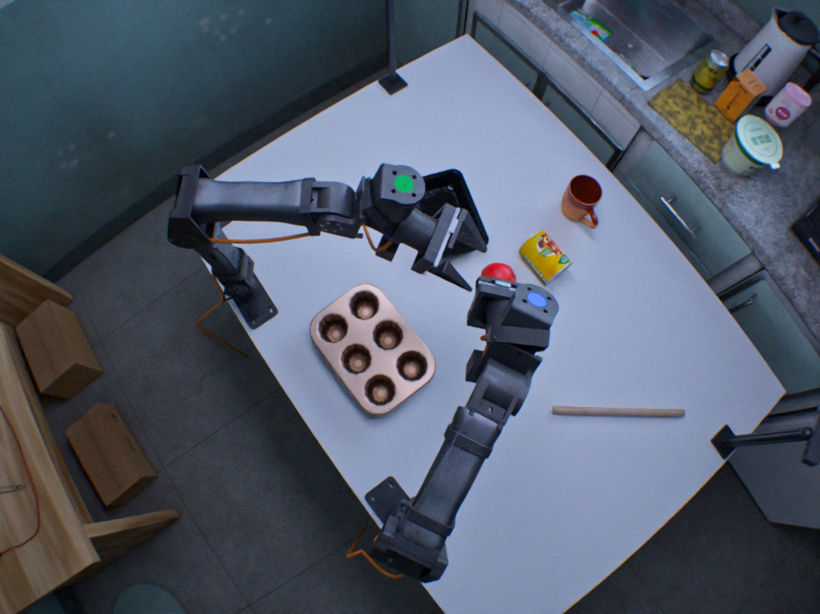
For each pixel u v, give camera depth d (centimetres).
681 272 112.7
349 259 114.3
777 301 103.0
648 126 110.0
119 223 191.3
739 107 103.1
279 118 204.1
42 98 122.0
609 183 119.5
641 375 105.9
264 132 205.6
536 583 94.0
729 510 161.6
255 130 200.9
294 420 174.4
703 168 104.6
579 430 102.9
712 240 113.3
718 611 150.7
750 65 104.4
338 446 102.7
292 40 171.4
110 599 154.5
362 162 121.5
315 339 103.5
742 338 107.8
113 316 185.9
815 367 100.8
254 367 179.8
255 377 178.8
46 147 137.1
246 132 198.4
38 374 159.0
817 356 98.6
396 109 126.0
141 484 162.2
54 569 95.1
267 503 166.2
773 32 94.6
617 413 102.1
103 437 160.6
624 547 95.5
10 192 139.3
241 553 161.1
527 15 120.7
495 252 114.4
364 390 100.6
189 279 189.8
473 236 77.4
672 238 126.9
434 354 107.9
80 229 178.4
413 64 130.4
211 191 68.2
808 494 126.8
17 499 99.6
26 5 97.5
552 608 92.4
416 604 156.1
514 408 58.0
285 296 112.0
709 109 109.6
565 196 110.3
